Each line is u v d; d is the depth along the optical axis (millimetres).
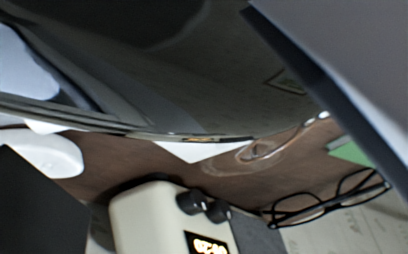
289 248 883
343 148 562
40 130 380
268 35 54
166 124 209
